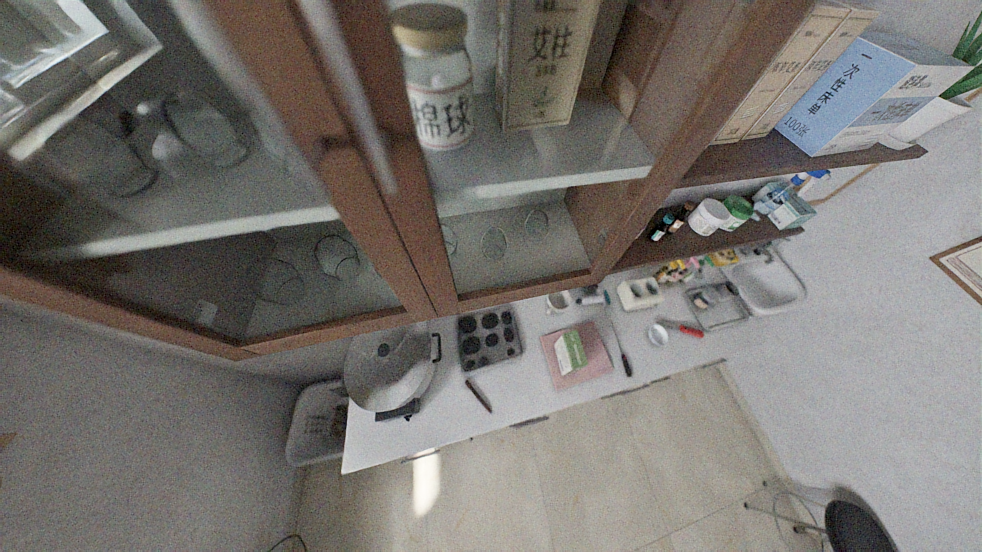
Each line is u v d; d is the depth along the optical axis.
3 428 0.496
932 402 0.920
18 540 0.494
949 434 0.886
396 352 0.771
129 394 0.720
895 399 1.017
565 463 1.501
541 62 0.294
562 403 0.902
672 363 1.000
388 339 0.790
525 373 0.947
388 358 0.759
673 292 1.174
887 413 1.044
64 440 0.582
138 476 0.714
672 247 0.764
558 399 0.908
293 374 1.302
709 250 0.769
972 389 0.828
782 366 1.435
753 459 1.561
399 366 0.752
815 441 1.314
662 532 1.360
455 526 1.327
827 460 1.270
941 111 0.490
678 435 1.610
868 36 0.434
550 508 1.389
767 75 0.400
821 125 0.490
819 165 0.510
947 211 0.841
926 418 0.938
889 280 1.000
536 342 1.011
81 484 0.600
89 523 0.603
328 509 1.326
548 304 1.056
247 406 1.109
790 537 1.370
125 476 0.686
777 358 1.456
